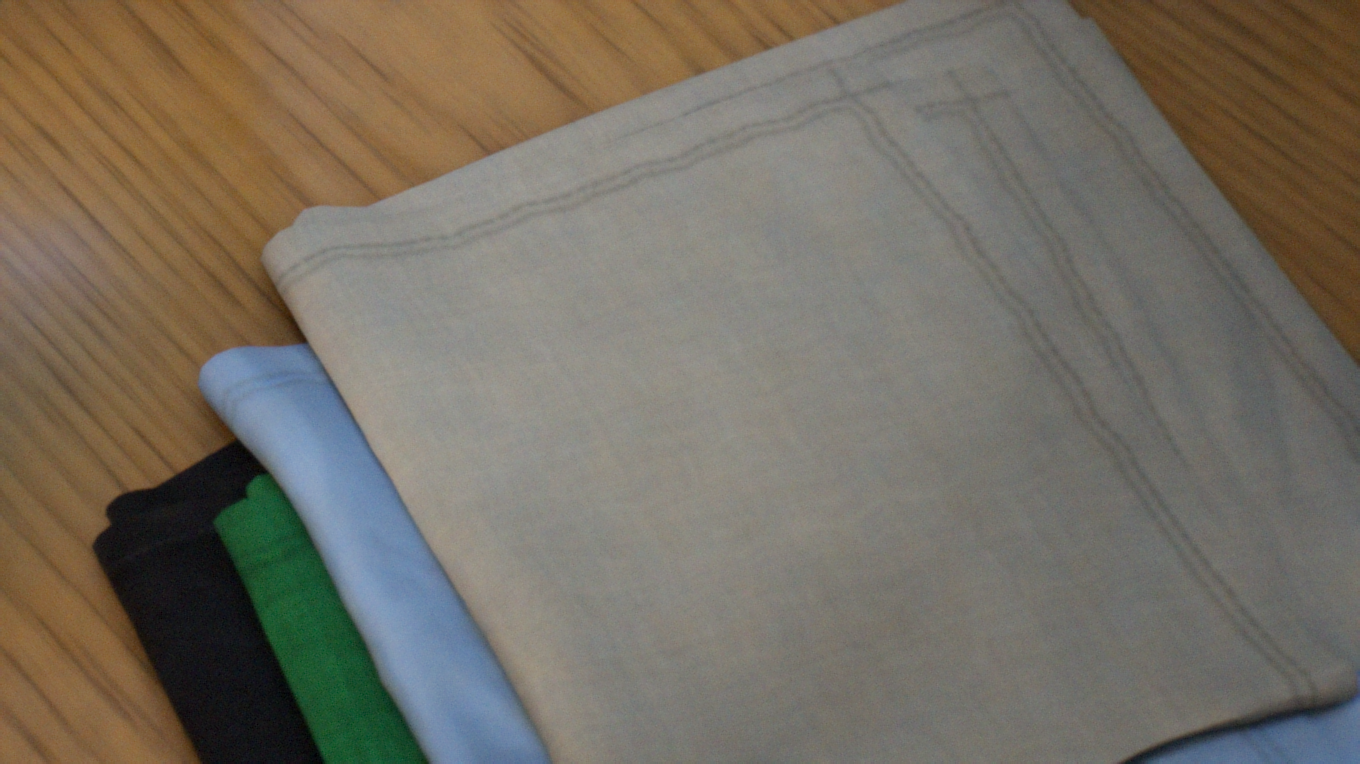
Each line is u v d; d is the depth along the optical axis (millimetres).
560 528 510
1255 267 560
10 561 530
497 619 497
